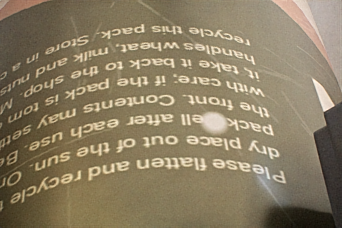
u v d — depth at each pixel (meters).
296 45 0.123
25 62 0.113
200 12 0.116
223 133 0.096
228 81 0.105
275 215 0.087
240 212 0.086
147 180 0.089
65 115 0.100
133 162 0.091
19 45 0.118
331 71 0.132
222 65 0.107
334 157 0.082
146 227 0.084
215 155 0.093
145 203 0.086
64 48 0.111
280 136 0.099
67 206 0.088
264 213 0.087
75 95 0.103
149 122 0.096
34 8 0.124
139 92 0.101
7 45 0.120
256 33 0.117
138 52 0.107
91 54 0.109
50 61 0.110
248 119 0.100
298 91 0.111
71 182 0.091
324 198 0.094
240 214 0.086
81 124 0.098
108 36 0.111
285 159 0.096
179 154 0.092
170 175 0.089
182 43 0.109
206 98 0.101
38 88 0.107
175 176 0.089
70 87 0.104
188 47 0.109
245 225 0.085
